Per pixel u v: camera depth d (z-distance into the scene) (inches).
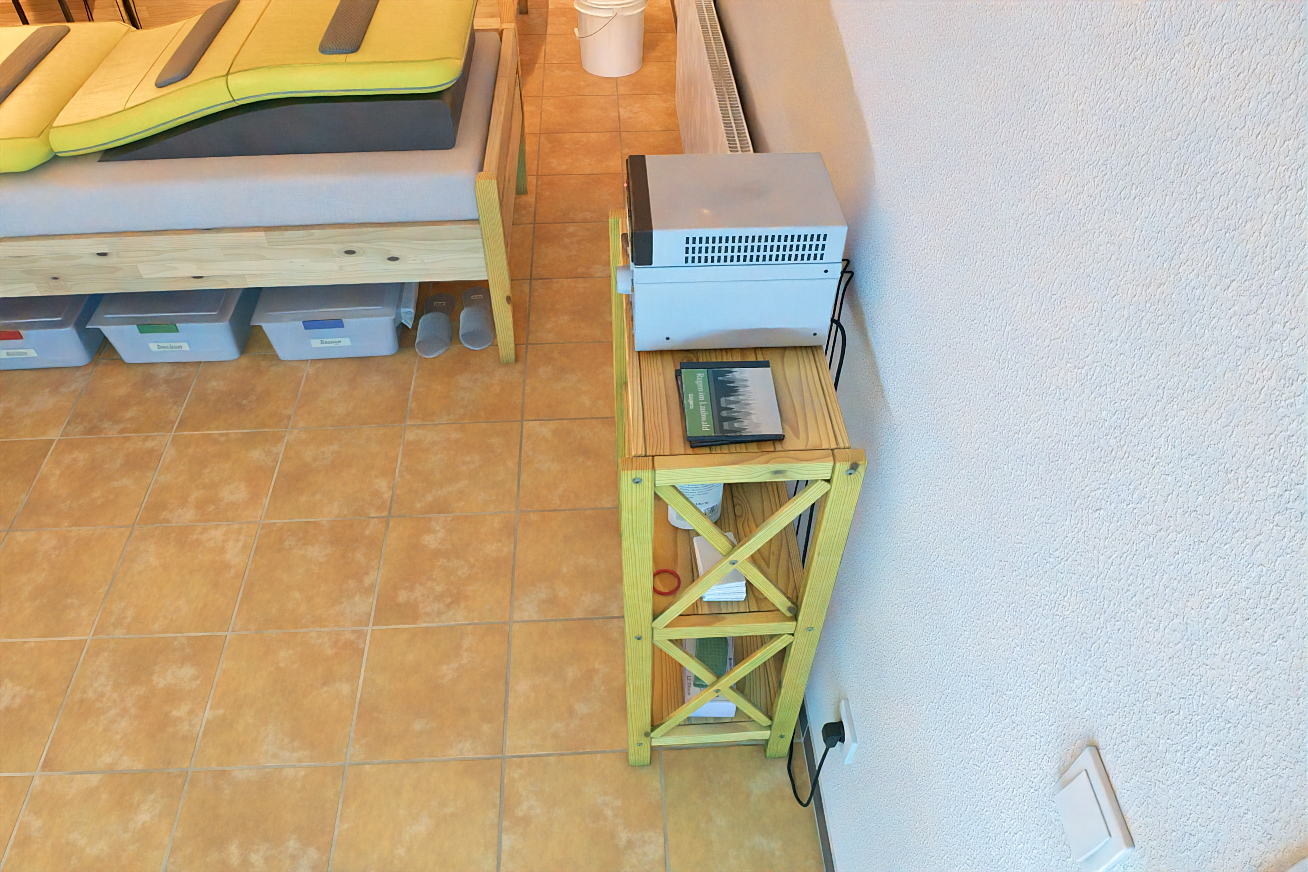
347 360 102.60
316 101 85.37
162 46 94.64
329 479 90.42
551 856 65.88
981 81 34.23
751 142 88.13
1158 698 24.22
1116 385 25.88
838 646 60.53
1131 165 24.60
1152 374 24.08
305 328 97.78
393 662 76.58
